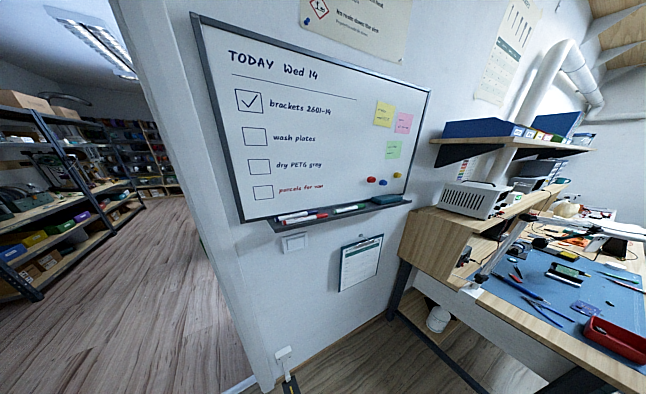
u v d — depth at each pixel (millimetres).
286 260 556
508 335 648
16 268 1311
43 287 1327
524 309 602
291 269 584
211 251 410
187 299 1324
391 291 1136
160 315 1196
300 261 590
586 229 595
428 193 841
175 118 284
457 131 599
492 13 560
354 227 661
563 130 1012
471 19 527
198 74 286
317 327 839
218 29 270
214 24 264
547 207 1579
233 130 334
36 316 1174
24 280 1224
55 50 1834
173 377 877
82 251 1727
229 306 517
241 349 1004
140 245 2027
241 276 478
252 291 538
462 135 590
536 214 1496
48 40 1659
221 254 423
